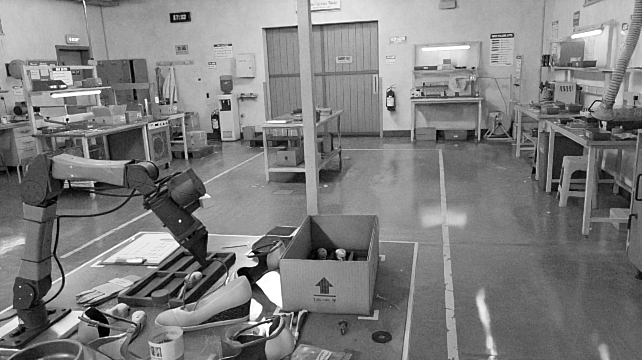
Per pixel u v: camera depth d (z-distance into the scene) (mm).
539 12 8764
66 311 1309
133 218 5029
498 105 9279
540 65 8957
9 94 8392
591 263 3443
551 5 8232
